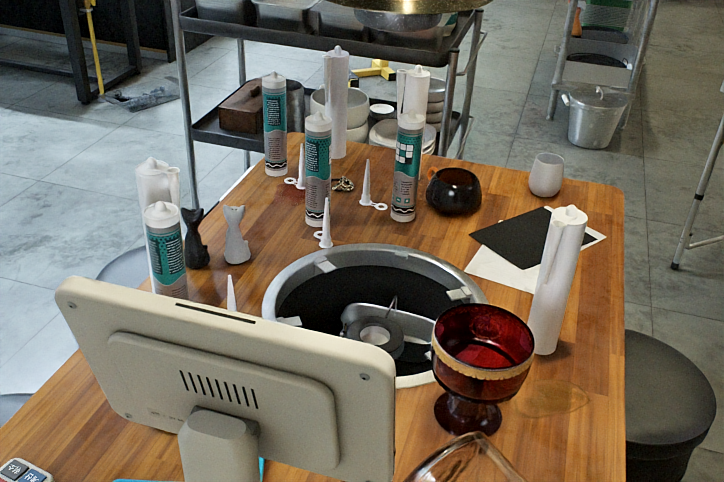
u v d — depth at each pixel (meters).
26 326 2.217
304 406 0.577
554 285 1.056
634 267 2.627
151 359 0.598
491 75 4.243
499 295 1.252
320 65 4.263
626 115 3.594
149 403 0.661
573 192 1.577
